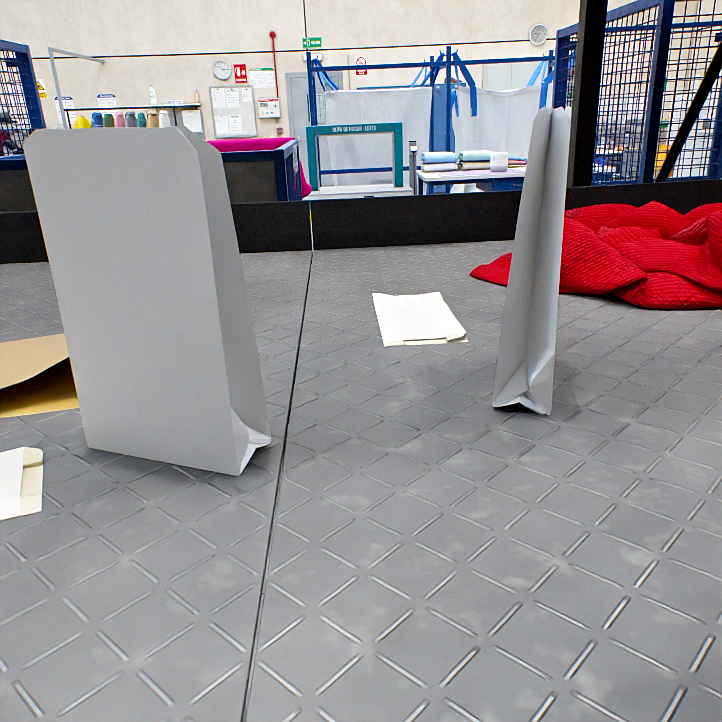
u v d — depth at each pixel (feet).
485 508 1.494
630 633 1.132
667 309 2.857
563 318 2.800
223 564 1.346
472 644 1.120
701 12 36.224
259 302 3.247
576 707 0.999
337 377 2.276
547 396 1.910
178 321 1.574
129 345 1.662
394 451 1.761
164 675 1.087
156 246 1.524
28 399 2.204
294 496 1.573
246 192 8.586
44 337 2.799
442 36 36.464
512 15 36.273
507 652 1.101
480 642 1.123
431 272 3.702
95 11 35.367
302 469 1.692
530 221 1.810
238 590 1.270
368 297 3.253
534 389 1.910
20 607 1.257
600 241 3.078
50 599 1.274
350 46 36.429
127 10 35.407
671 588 1.232
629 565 1.295
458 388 2.143
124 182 1.497
